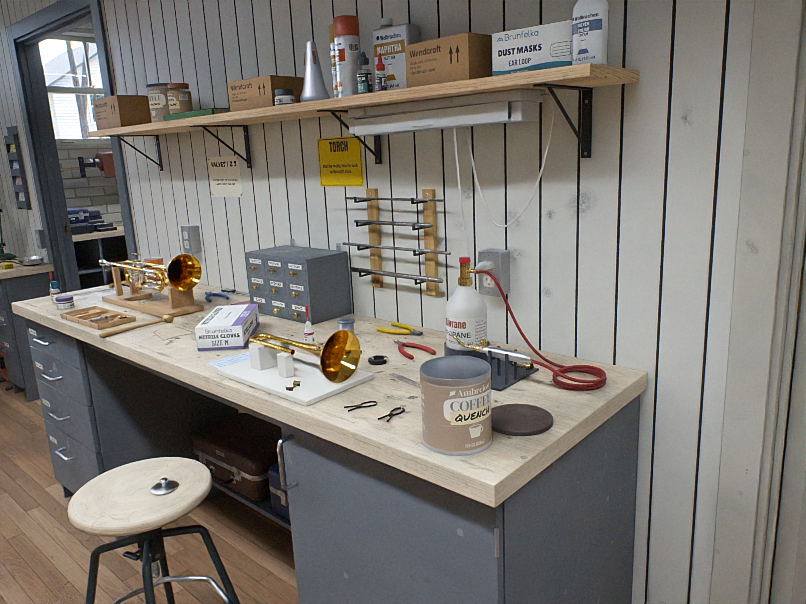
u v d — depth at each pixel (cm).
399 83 154.4
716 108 120.7
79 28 483.0
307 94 170.4
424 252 171.2
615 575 143.6
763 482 128.8
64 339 220.0
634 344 141.5
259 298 206.2
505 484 98.2
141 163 279.3
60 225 372.6
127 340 183.8
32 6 323.5
